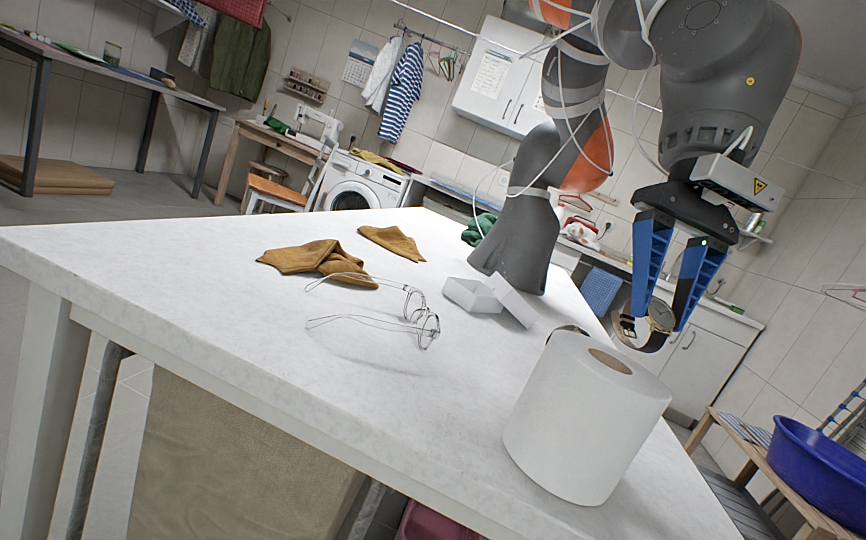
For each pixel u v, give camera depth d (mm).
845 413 1929
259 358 347
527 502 313
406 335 511
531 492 325
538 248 1054
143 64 3115
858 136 2644
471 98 3001
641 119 3112
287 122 3666
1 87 2398
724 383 2832
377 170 2920
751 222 3033
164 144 3587
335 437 331
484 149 3377
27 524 475
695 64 421
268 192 2548
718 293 3233
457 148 3418
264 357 351
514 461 355
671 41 439
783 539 1698
